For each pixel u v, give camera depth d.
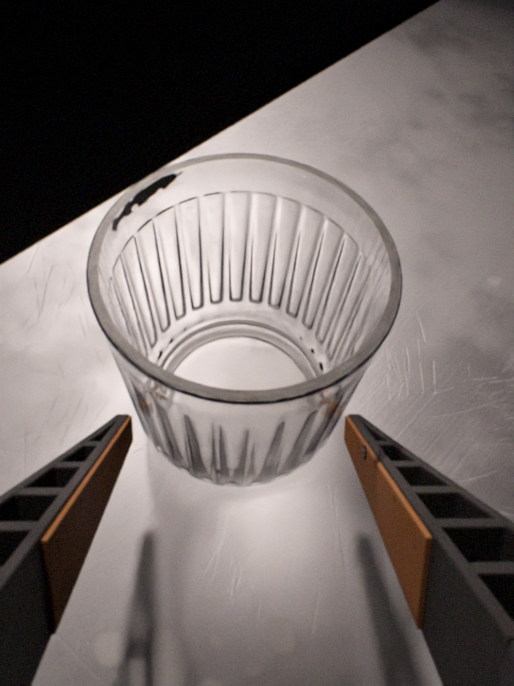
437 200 0.271
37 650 0.088
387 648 0.165
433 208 0.267
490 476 0.196
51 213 1.361
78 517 0.107
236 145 0.284
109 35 1.662
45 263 0.236
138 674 0.158
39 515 0.107
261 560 0.177
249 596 0.171
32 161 1.456
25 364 0.209
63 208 1.372
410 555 0.100
